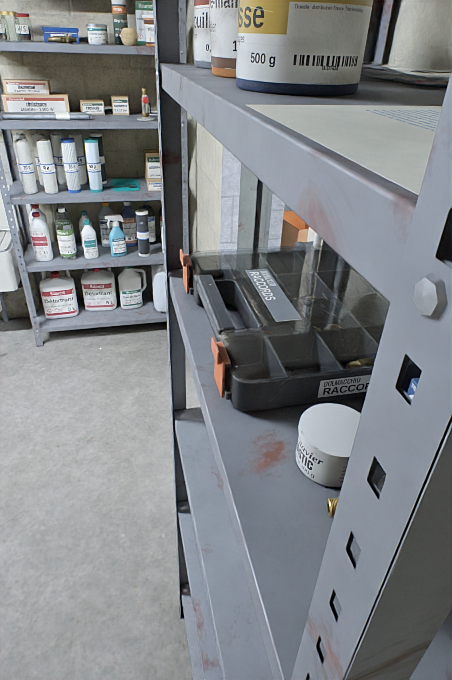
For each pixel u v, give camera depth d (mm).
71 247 2470
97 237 2769
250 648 625
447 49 568
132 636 1414
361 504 159
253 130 252
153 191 2397
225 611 664
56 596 1507
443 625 337
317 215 182
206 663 888
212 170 1987
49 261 2486
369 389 146
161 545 1668
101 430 2137
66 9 2149
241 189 1874
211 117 352
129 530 1714
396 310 127
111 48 1979
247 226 1968
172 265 829
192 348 622
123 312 2803
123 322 2726
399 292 125
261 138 240
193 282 716
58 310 2689
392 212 132
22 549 1638
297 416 517
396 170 154
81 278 2715
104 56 2279
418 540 136
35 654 1365
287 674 308
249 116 258
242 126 272
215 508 808
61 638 1403
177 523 1205
